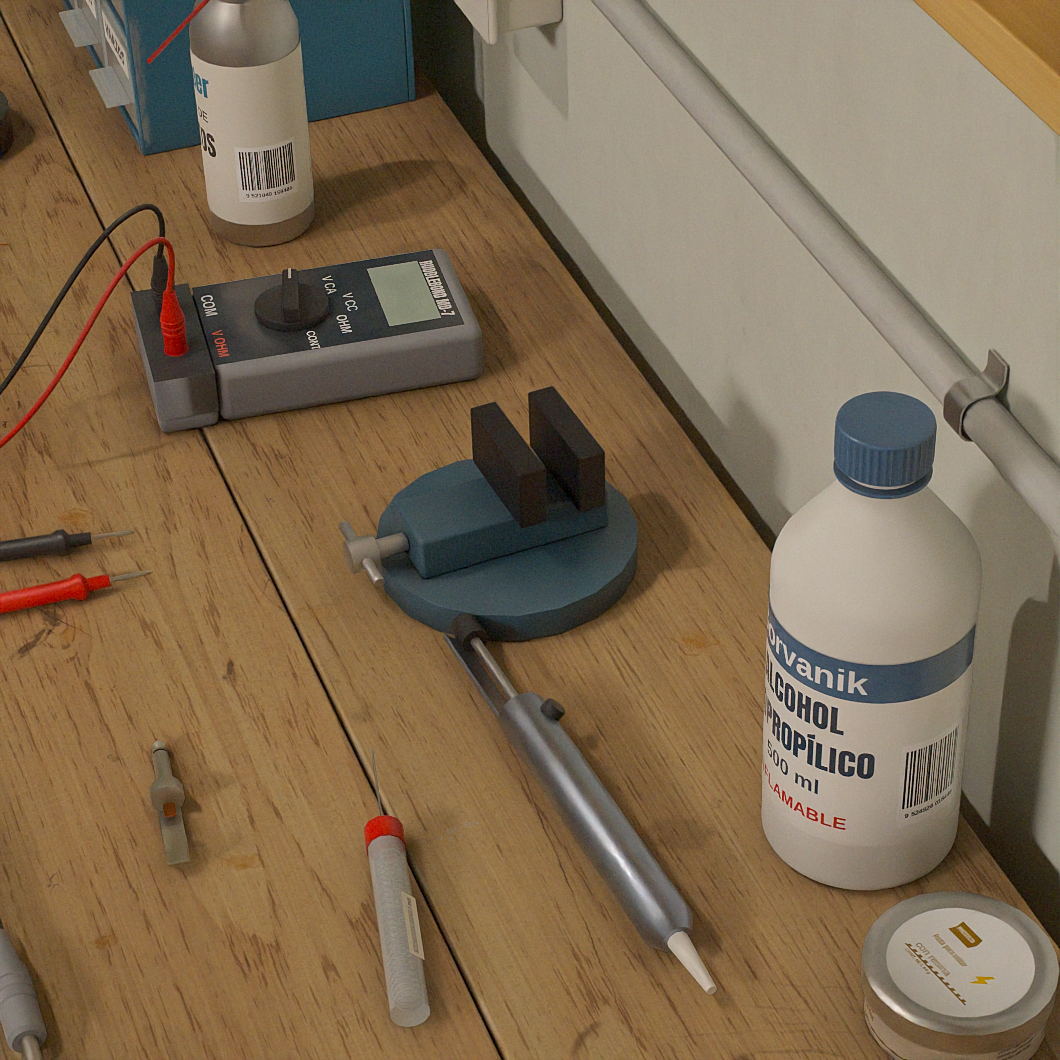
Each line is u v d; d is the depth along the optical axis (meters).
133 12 1.353
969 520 0.998
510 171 1.447
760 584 1.113
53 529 1.155
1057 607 0.946
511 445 1.089
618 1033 0.924
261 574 1.127
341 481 1.176
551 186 1.385
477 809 1.012
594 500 1.097
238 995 0.942
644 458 1.184
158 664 1.083
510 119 1.425
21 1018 0.918
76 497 1.173
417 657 1.082
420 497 1.109
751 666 1.072
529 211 1.432
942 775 0.946
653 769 1.027
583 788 0.991
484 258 1.316
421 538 1.088
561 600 1.086
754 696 1.058
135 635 1.098
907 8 0.946
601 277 1.343
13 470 1.189
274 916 0.972
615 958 0.951
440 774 1.028
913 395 1.019
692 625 1.093
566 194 1.364
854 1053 0.914
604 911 0.969
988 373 0.946
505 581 1.096
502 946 0.957
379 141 1.408
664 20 1.174
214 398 1.200
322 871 0.989
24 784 1.030
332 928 0.966
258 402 1.207
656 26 1.165
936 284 0.977
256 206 1.313
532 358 1.247
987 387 0.943
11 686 1.075
